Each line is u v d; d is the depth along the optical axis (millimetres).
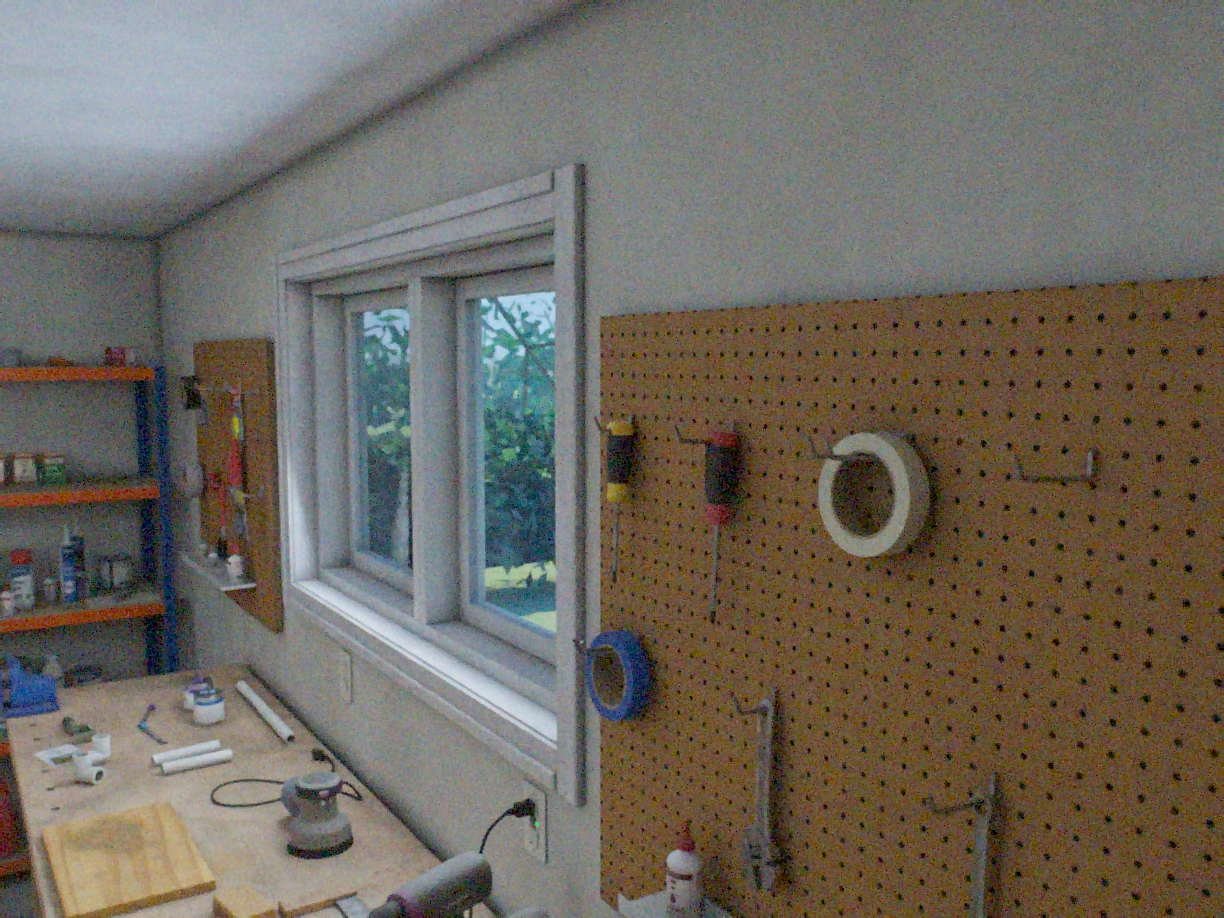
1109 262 820
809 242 1098
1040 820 871
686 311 1244
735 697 1111
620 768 1421
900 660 991
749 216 1176
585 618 1527
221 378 3289
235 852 2018
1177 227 774
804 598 1098
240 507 2906
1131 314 782
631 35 1351
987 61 904
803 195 1102
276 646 2993
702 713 1259
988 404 893
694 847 1217
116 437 4191
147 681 3091
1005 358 876
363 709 2381
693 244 1265
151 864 1930
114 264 4135
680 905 1207
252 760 2482
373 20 1513
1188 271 769
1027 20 870
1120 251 812
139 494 3817
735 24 1179
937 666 954
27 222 3741
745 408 1162
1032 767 875
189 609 4054
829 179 1069
